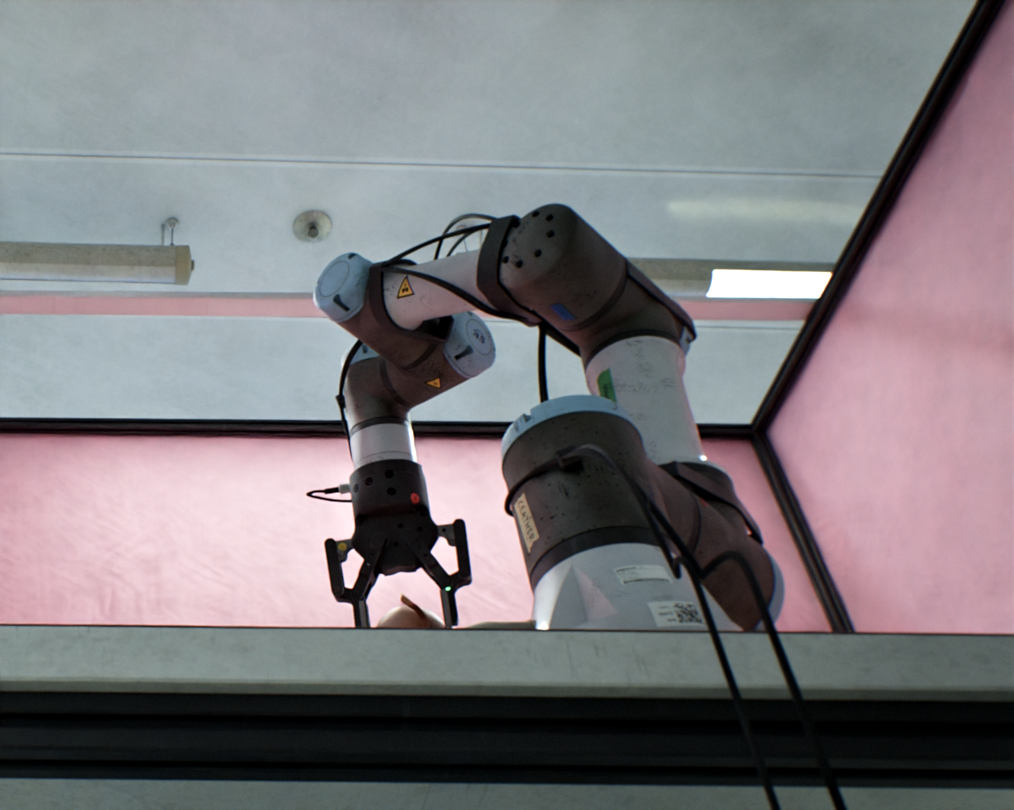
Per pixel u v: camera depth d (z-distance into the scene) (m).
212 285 2.633
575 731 0.587
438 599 1.739
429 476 1.894
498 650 0.598
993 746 0.574
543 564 0.711
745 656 0.596
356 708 0.588
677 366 0.908
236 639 0.602
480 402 2.897
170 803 0.687
